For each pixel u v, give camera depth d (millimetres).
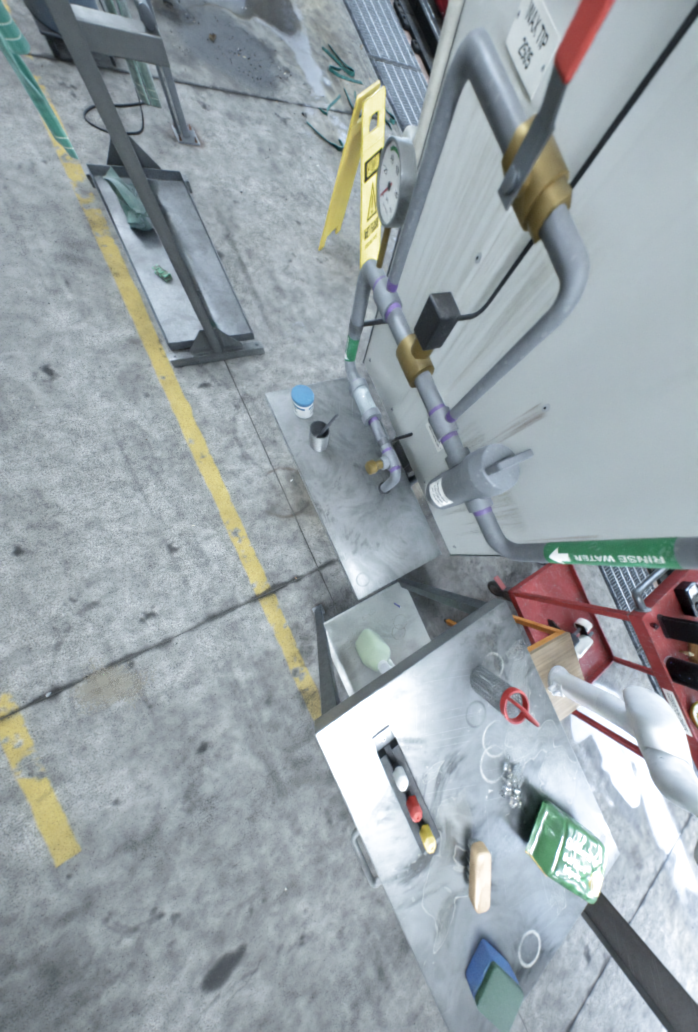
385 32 1981
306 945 1040
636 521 305
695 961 1650
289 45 1667
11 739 870
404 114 1932
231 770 1044
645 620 856
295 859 1069
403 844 398
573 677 877
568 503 371
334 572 1284
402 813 403
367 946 1105
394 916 1153
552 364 317
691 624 800
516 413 386
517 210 207
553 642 953
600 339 269
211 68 1466
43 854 856
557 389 324
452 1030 383
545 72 230
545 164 183
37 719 895
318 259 1509
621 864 1577
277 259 1427
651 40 181
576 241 189
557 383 321
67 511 998
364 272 412
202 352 1183
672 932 1625
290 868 1059
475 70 198
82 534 1003
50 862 859
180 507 1117
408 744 421
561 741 516
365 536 726
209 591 1107
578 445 328
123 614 1007
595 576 1860
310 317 1440
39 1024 805
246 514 1196
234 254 1354
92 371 1087
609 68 200
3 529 936
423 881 399
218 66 1482
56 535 978
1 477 953
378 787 398
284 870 1052
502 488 335
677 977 1589
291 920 1037
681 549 202
